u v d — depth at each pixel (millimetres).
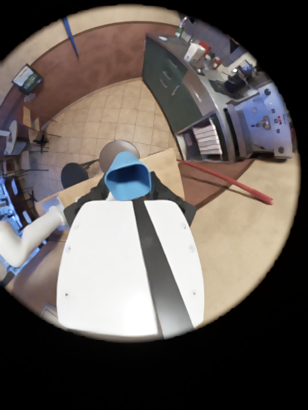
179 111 766
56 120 1160
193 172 642
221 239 110
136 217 55
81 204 83
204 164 688
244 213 109
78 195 313
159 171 295
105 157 567
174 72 432
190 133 970
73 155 1271
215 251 94
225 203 200
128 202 72
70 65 386
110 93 1096
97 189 100
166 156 287
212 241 124
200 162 804
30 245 109
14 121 451
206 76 265
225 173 357
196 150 1119
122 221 53
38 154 1264
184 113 710
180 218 54
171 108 867
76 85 739
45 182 1357
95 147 1253
